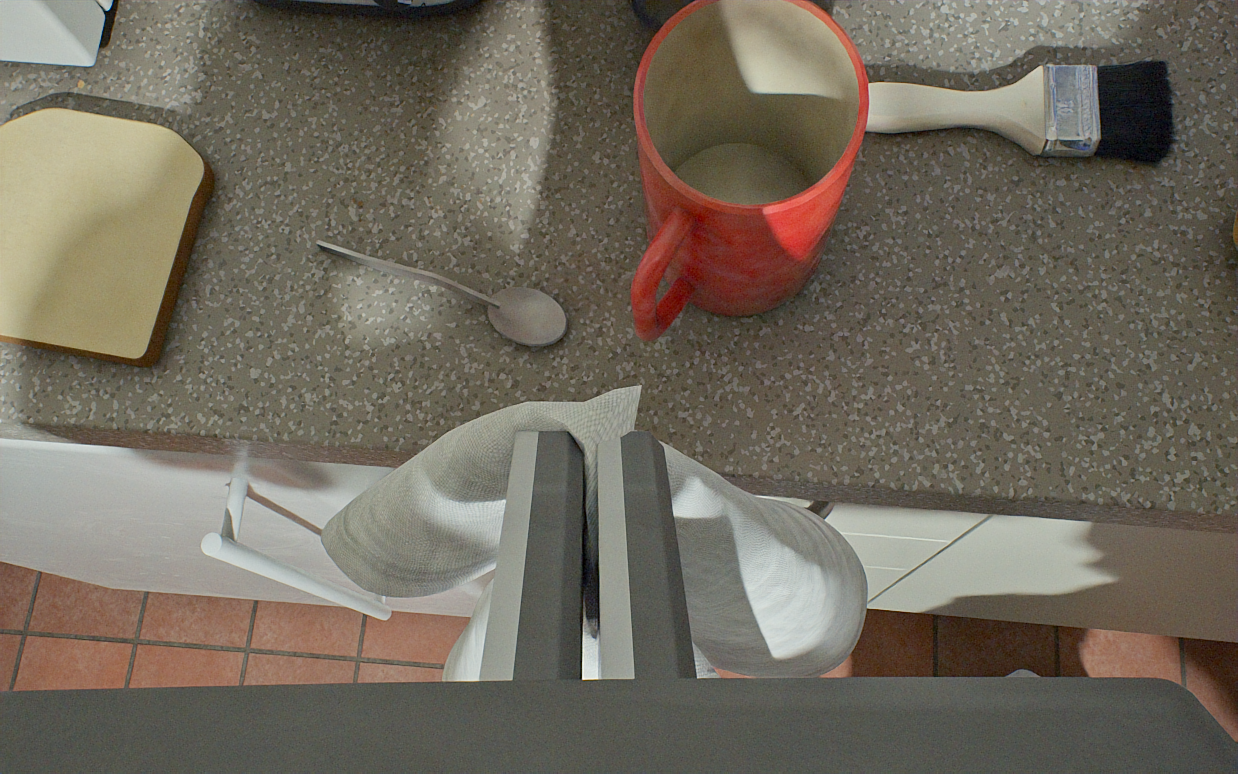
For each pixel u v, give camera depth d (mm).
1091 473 466
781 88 465
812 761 68
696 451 478
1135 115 494
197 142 537
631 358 492
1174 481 463
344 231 519
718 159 512
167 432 496
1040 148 498
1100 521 492
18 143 526
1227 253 490
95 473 616
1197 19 523
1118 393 475
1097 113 496
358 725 70
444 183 523
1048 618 1123
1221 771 69
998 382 479
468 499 161
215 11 557
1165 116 494
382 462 513
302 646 1363
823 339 489
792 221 403
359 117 536
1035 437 471
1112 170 504
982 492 466
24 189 519
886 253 499
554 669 91
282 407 495
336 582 1063
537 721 71
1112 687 74
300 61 546
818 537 304
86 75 551
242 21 555
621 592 102
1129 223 496
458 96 536
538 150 525
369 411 492
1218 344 478
